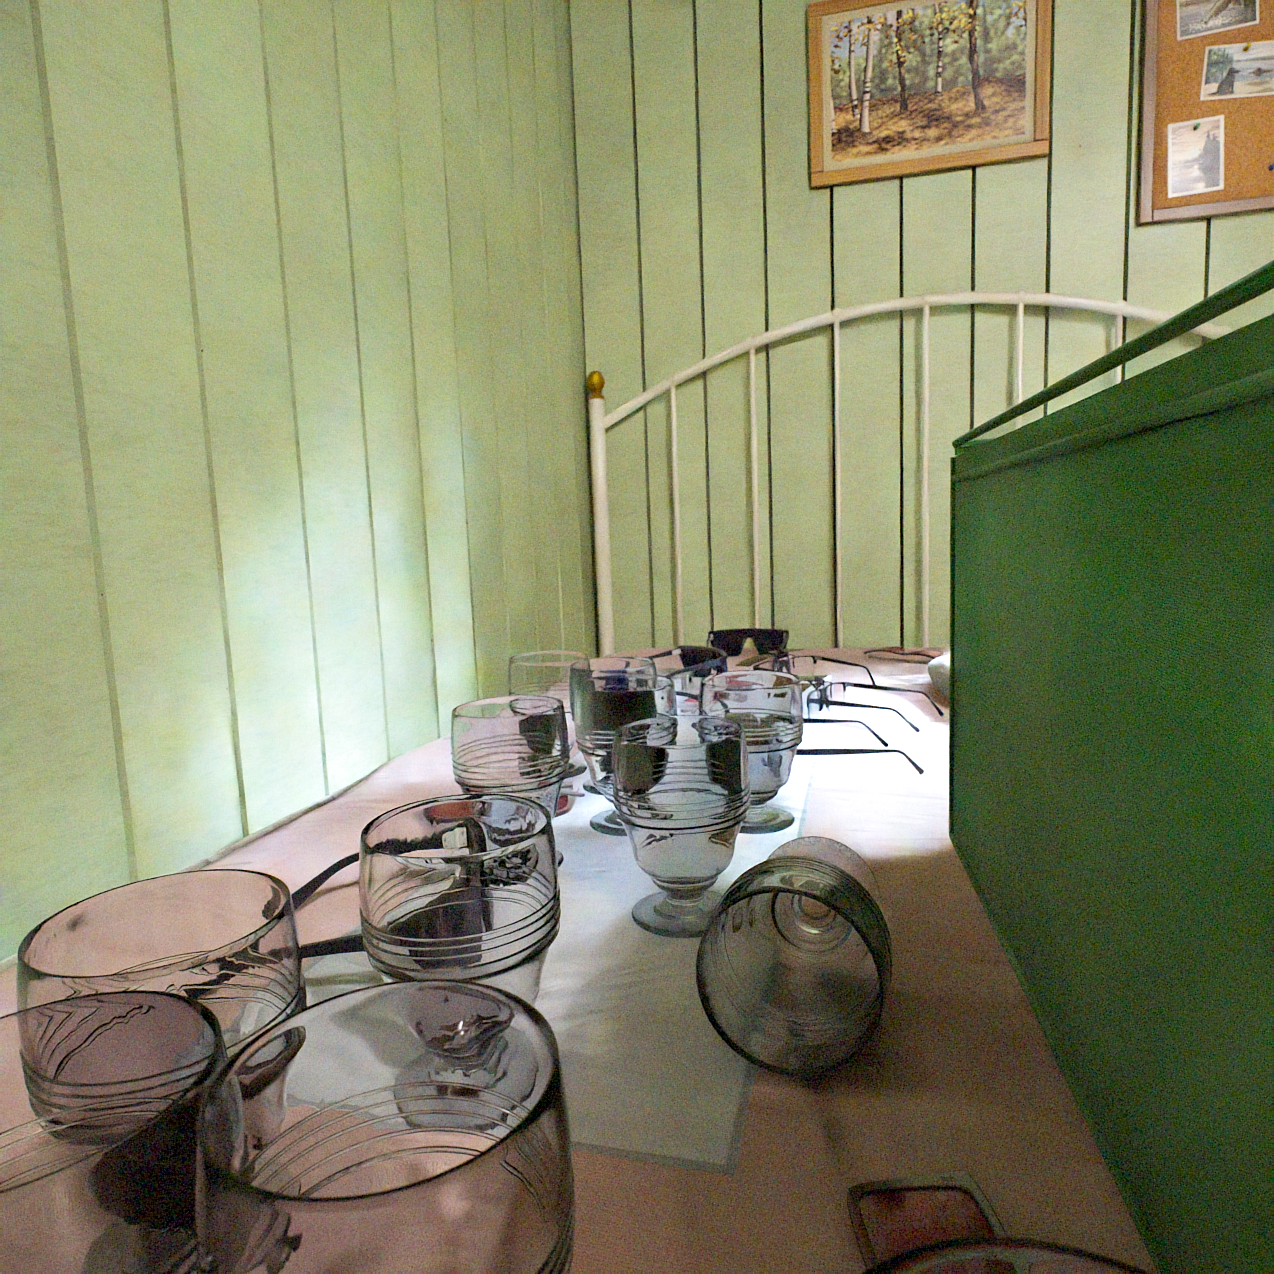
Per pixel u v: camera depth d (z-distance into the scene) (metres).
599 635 1.970
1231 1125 0.235
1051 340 1.657
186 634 0.783
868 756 0.895
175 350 0.772
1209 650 0.240
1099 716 0.334
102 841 0.696
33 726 0.639
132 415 0.726
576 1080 0.381
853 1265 0.281
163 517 0.758
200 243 0.802
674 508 1.847
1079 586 0.350
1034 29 1.586
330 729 0.992
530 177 1.601
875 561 1.793
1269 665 0.210
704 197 1.788
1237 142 1.529
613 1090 0.373
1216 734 0.236
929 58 1.636
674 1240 0.294
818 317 1.717
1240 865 0.224
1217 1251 0.241
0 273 0.617
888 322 1.728
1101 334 1.634
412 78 1.182
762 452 1.823
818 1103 0.361
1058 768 0.386
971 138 1.637
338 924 0.549
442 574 1.257
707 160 1.777
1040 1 1.572
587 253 1.866
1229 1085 0.236
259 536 0.878
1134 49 1.563
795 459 1.808
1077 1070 0.359
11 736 0.622
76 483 0.675
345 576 1.023
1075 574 0.355
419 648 1.191
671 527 1.894
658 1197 0.313
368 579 1.070
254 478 0.871
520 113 1.556
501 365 1.468
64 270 0.670
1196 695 0.248
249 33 0.868
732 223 1.780
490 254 1.427
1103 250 1.615
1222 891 0.234
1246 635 0.220
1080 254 1.626
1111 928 0.319
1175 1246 0.266
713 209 1.786
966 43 1.617
